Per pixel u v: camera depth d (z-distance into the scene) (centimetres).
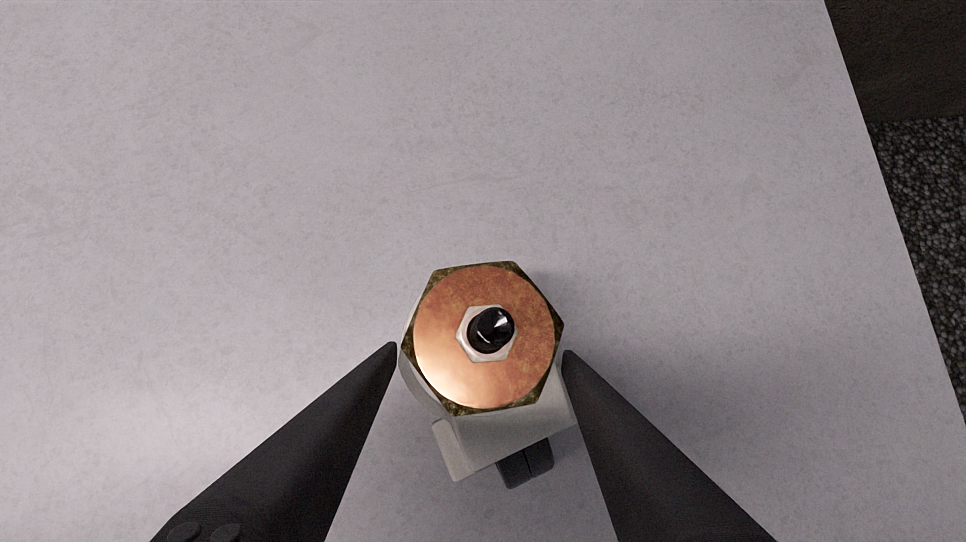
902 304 27.3
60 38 26.5
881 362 26.4
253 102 26.6
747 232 27.5
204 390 23.0
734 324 26.1
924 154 138.2
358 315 24.4
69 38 26.5
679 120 28.8
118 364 22.9
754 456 24.6
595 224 26.8
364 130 26.8
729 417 24.9
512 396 15.0
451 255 25.6
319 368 23.7
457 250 25.7
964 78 117.8
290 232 25.1
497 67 28.6
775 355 25.9
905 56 103.1
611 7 30.3
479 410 14.8
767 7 31.4
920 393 26.2
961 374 123.4
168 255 24.3
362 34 28.3
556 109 28.3
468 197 26.5
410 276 25.1
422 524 22.5
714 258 26.9
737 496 24.0
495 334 12.2
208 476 22.1
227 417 22.8
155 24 27.2
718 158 28.5
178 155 25.5
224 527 7.1
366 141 26.7
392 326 24.5
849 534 24.1
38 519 21.1
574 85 28.7
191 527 7.0
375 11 28.7
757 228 27.6
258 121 26.4
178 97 26.3
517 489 23.2
